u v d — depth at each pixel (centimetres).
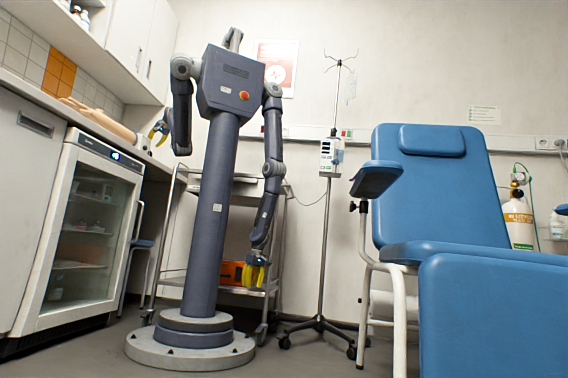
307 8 264.1
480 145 167.4
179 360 121.8
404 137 168.3
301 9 264.6
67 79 207.7
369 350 180.2
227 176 156.9
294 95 251.2
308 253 227.0
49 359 123.8
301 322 188.5
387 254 115.2
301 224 231.4
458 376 74.0
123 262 174.8
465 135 171.3
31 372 113.7
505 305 77.5
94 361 123.5
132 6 212.5
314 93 249.6
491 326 76.3
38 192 123.7
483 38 242.5
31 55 184.5
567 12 239.1
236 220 237.5
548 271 79.5
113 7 197.2
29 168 119.4
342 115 243.6
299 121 246.7
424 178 159.0
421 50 246.3
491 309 77.4
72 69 211.1
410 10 253.5
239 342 148.5
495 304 77.7
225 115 160.0
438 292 79.9
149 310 173.7
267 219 164.4
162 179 239.4
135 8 215.7
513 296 78.0
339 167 185.7
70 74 209.8
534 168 221.4
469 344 75.7
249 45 263.8
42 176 124.8
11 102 112.0
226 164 157.0
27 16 174.3
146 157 187.7
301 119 246.8
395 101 241.0
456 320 77.5
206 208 151.7
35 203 122.9
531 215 182.9
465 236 142.0
